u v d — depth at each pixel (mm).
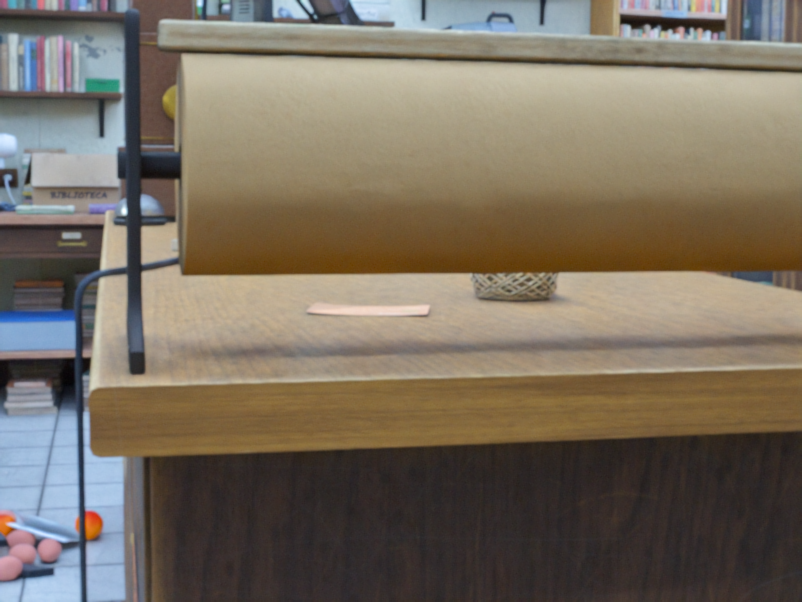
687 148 727
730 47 780
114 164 5258
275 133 675
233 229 683
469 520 707
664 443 728
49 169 5204
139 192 703
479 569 712
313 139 679
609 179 717
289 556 686
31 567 3184
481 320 899
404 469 695
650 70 764
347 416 652
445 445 699
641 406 689
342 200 687
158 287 1097
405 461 695
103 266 1308
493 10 6097
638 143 721
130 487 1258
